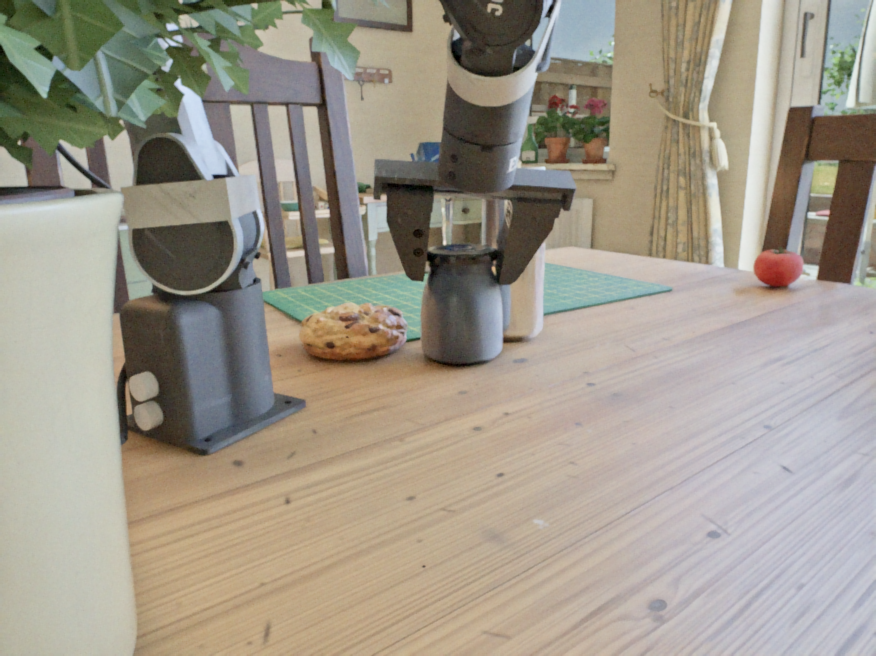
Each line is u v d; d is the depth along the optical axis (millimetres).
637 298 755
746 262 2355
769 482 329
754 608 237
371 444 383
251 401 410
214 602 246
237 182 379
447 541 285
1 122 160
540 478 339
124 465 360
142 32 72
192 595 250
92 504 180
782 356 532
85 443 175
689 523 294
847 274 913
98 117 167
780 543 277
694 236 2291
